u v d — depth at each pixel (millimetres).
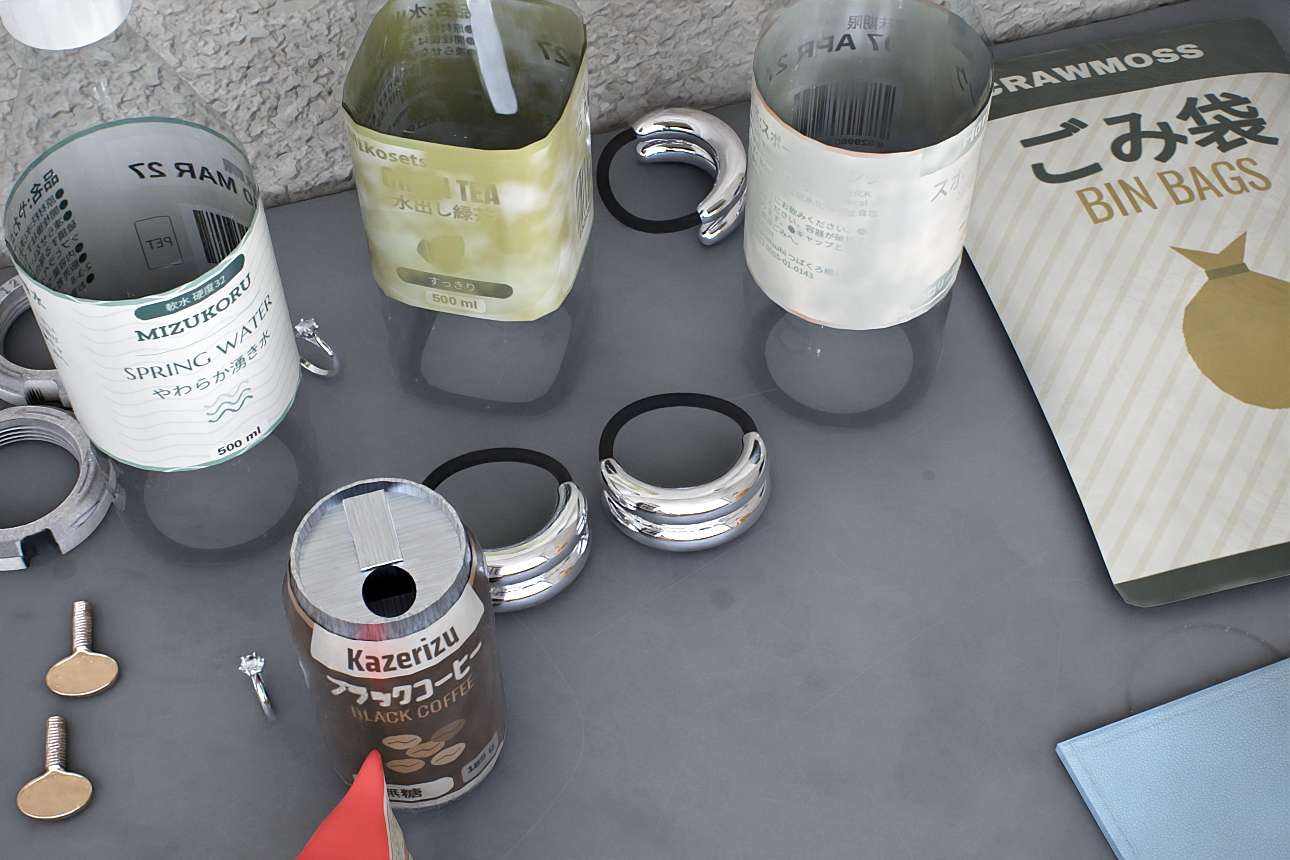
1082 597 590
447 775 526
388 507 486
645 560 599
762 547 601
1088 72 714
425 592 475
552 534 575
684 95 728
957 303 662
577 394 638
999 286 654
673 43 706
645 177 699
